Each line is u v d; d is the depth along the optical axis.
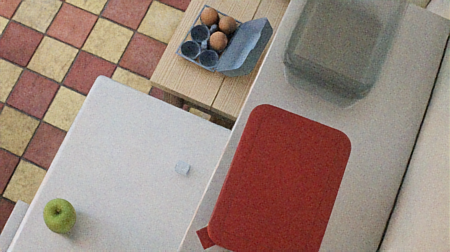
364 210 0.882
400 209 0.846
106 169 1.694
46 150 2.583
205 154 1.725
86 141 1.714
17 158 2.562
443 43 0.974
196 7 1.920
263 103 0.922
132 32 2.774
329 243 0.864
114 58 2.729
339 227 0.872
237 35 1.861
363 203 0.885
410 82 0.949
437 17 0.989
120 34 2.767
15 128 2.602
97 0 2.812
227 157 0.893
